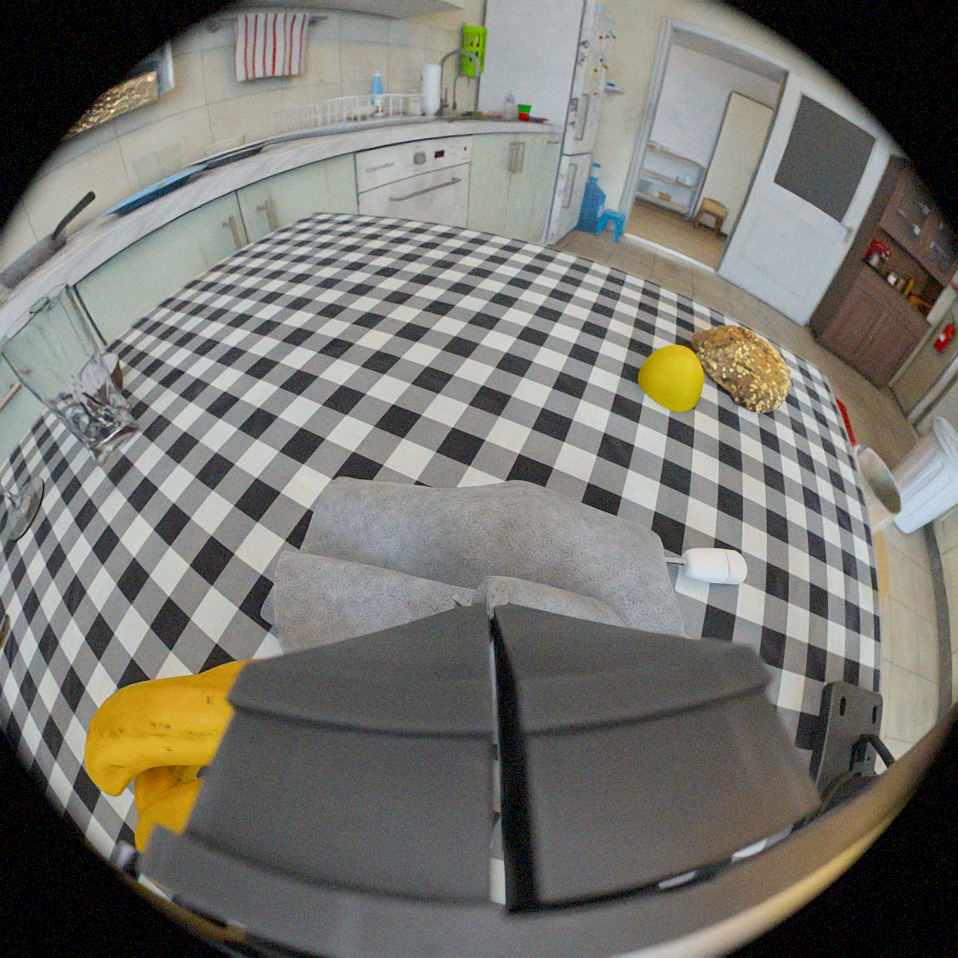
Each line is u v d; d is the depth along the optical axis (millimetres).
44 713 92
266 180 473
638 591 154
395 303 322
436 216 1026
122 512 182
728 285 2439
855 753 108
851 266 1620
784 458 251
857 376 2017
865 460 754
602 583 158
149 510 186
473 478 218
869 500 633
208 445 218
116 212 322
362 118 814
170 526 182
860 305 1672
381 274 358
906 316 1411
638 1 947
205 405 239
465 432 237
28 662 105
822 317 2074
